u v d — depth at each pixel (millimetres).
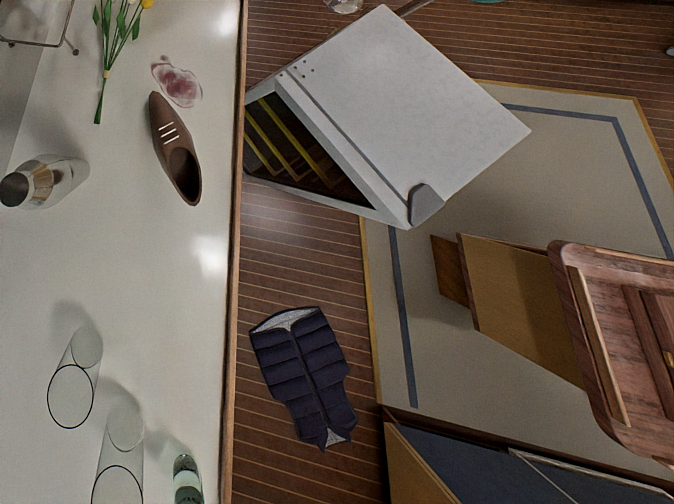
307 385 1013
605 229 1115
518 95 1316
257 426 1014
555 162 1209
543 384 982
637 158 1188
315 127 552
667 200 1130
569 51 1370
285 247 1195
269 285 1154
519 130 511
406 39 589
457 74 555
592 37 1383
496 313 883
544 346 772
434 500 763
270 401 1034
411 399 998
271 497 951
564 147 1226
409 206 481
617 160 1192
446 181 493
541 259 801
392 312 1086
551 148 1229
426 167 504
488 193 1192
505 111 524
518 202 1172
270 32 1547
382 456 961
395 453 885
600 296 685
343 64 582
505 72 1363
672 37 1350
